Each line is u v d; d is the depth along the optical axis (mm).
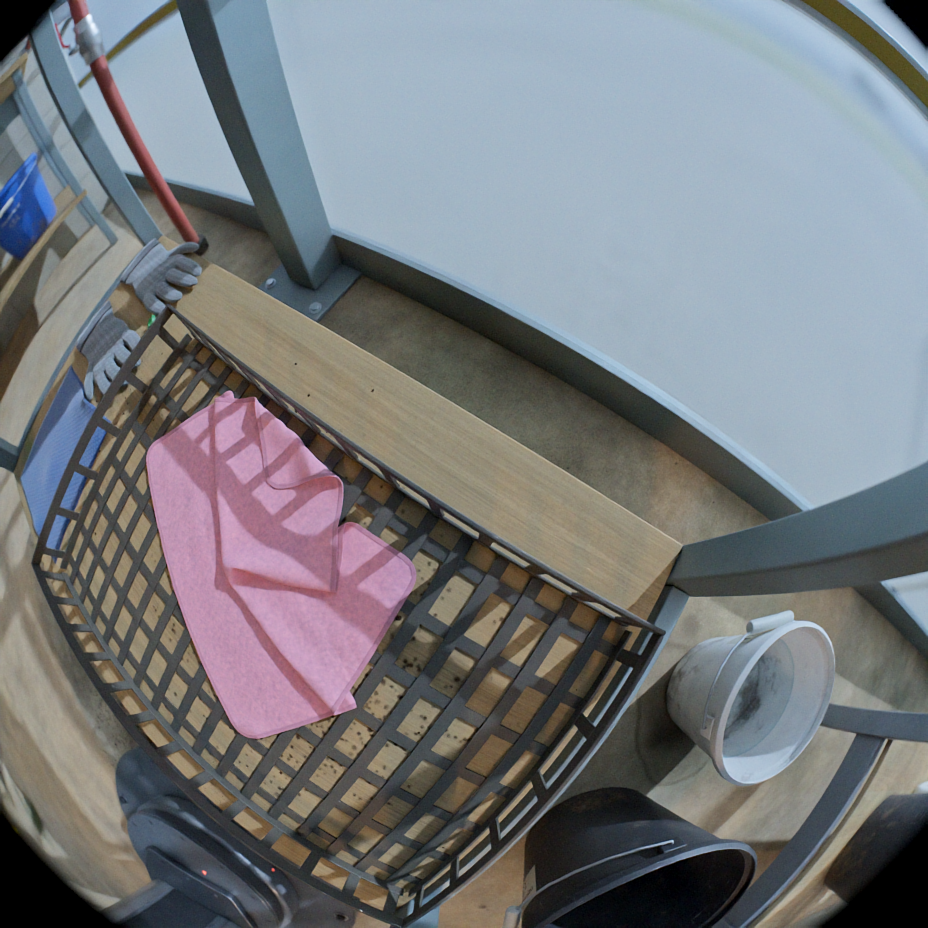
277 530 345
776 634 310
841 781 207
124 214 406
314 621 318
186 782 203
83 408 385
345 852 231
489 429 385
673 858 173
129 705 266
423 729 292
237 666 298
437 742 287
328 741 280
